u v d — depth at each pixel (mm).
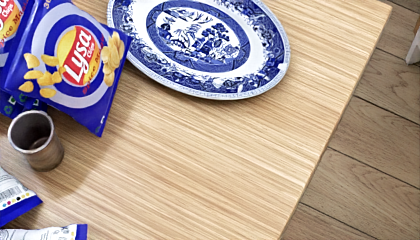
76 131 777
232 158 758
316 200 1518
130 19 828
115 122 781
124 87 801
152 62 797
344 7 846
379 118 1606
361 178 1539
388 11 842
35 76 670
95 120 750
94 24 732
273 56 797
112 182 748
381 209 1504
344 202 1514
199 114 783
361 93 1637
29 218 731
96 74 731
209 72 800
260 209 730
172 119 781
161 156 761
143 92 798
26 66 664
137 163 757
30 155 710
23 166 758
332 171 1548
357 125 1599
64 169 756
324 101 787
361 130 1593
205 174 750
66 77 697
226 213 729
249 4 830
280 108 784
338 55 815
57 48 685
